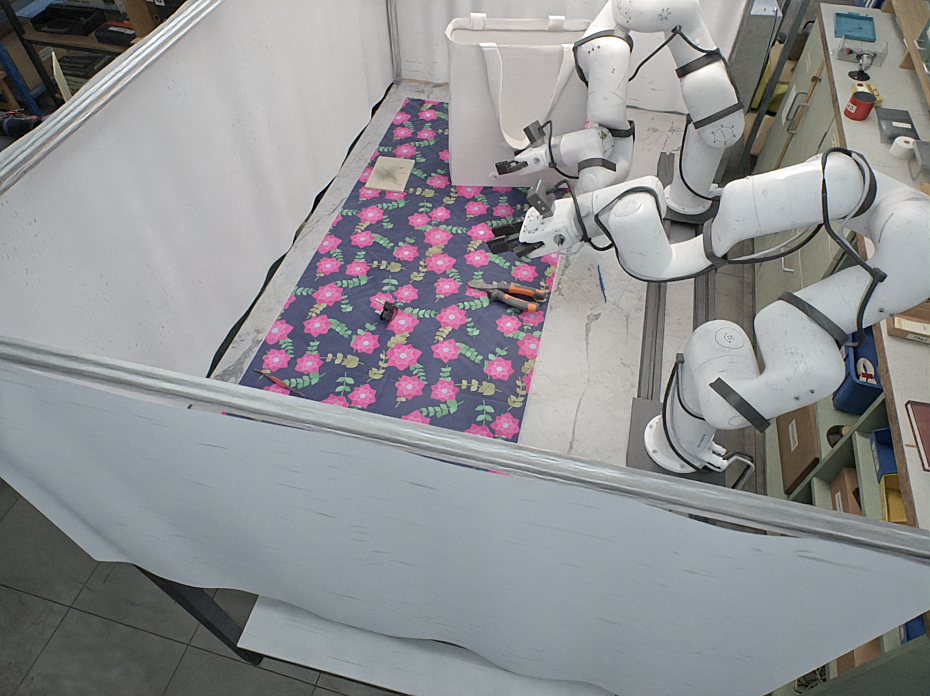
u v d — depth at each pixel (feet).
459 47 4.820
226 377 4.424
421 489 1.881
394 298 4.907
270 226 4.958
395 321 4.755
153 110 3.455
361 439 1.806
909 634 4.053
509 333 4.680
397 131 6.392
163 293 3.799
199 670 5.858
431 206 5.628
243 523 2.452
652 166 6.017
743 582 1.815
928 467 3.949
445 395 4.324
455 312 4.814
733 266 9.308
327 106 5.476
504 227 3.775
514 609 2.498
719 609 2.007
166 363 3.942
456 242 5.322
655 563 1.856
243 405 1.823
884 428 4.921
